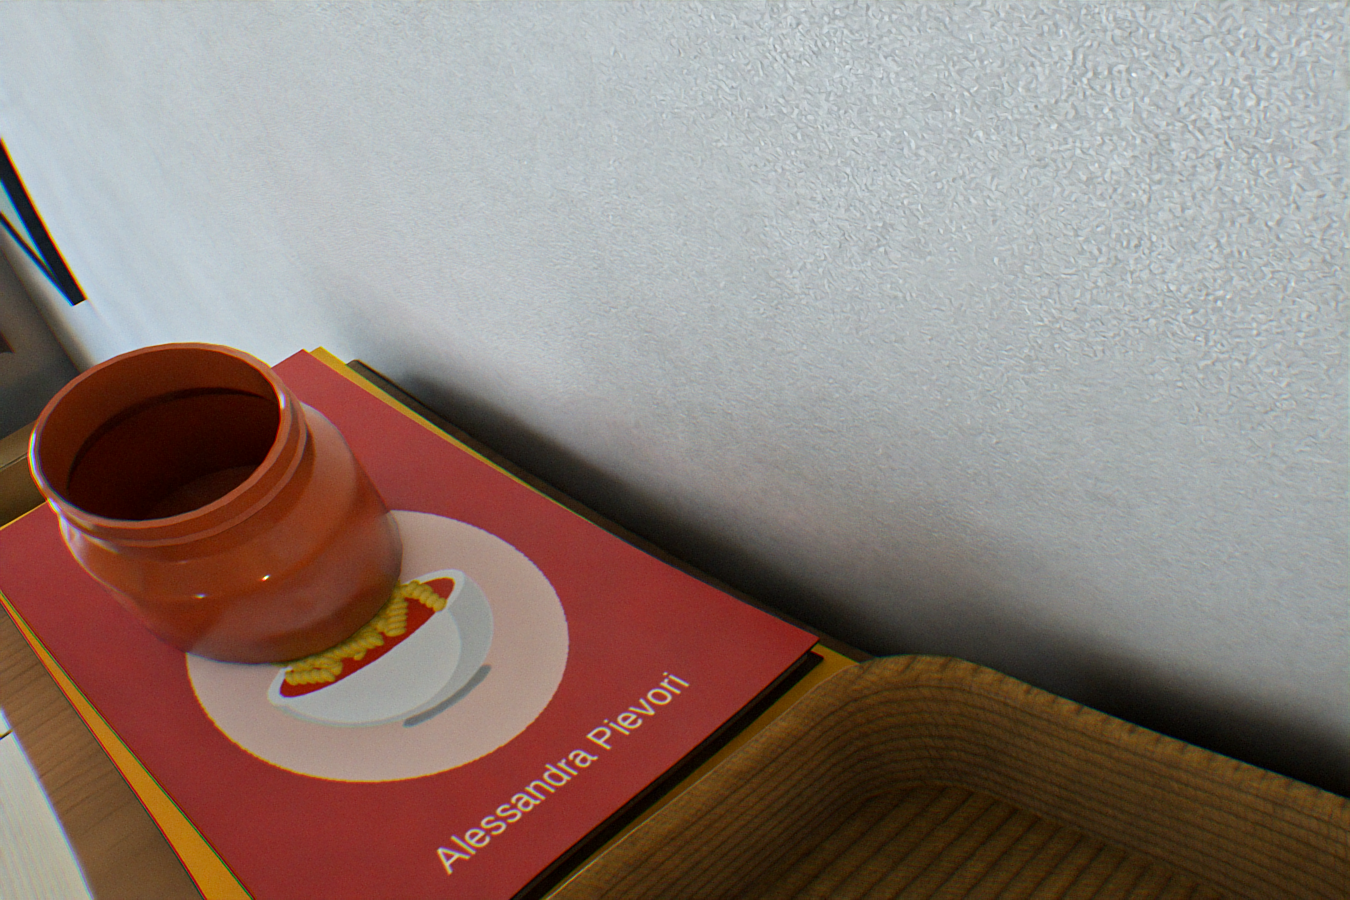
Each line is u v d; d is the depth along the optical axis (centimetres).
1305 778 21.5
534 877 19.5
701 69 20.3
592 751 23.1
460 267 30.9
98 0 41.2
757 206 21.4
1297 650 19.2
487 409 36.0
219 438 30.5
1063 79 15.9
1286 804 18.5
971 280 19.0
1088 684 24.2
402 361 38.7
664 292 25.0
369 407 34.8
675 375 26.8
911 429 22.3
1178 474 18.6
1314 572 17.8
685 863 19.2
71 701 24.1
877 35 17.5
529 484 36.3
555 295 28.2
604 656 26.1
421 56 26.0
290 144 34.3
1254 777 19.0
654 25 20.4
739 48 19.4
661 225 23.6
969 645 26.3
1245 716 21.4
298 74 31.1
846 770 23.2
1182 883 20.9
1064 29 15.4
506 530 30.2
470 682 25.0
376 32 26.8
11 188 84.8
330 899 18.7
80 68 48.6
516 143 25.4
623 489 32.9
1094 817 22.1
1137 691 23.2
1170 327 17.0
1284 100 14.0
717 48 19.7
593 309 27.4
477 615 27.2
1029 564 22.6
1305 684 19.6
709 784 19.8
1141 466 19.0
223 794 20.8
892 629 28.1
